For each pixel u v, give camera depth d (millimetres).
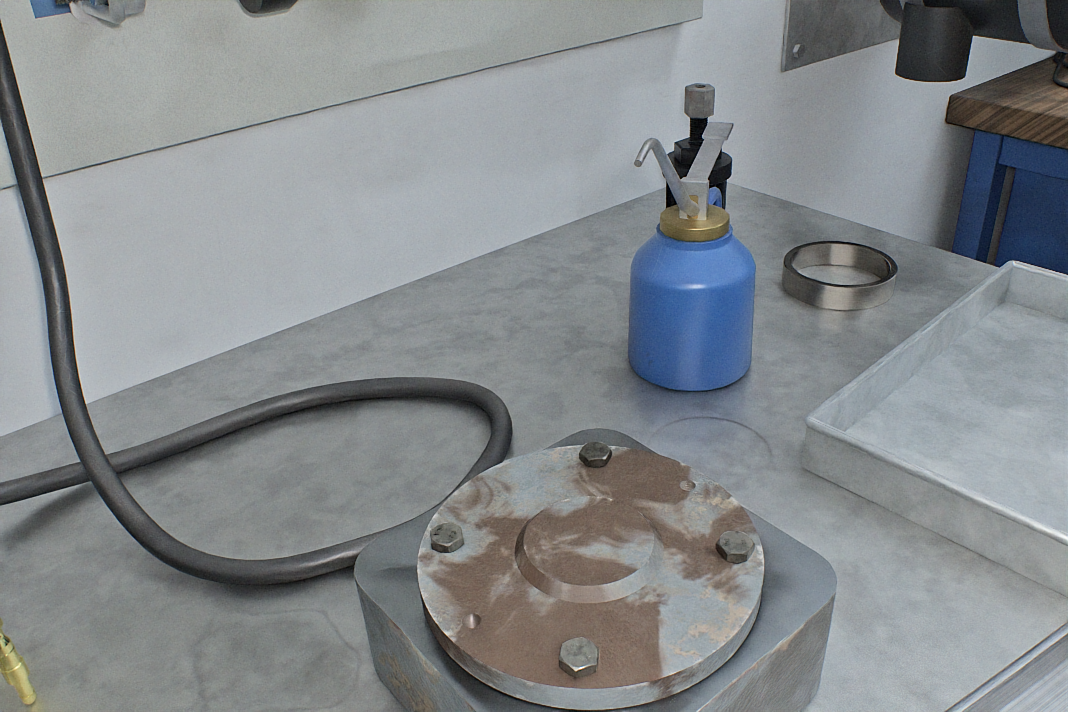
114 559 474
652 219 832
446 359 634
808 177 1068
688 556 354
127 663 413
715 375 577
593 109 811
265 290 671
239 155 619
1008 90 1211
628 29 772
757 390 580
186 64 553
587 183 841
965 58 865
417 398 593
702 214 553
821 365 602
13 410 586
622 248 780
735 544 351
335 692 393
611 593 337
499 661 314
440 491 509
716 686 314
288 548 475
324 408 589
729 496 383
